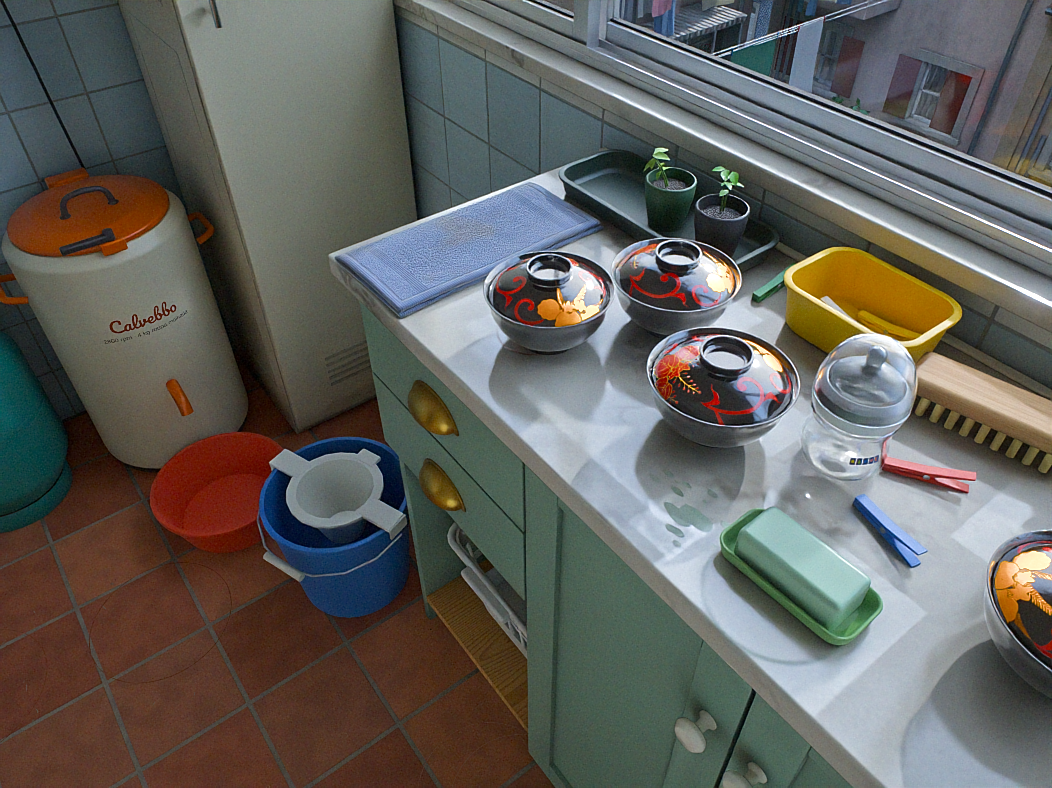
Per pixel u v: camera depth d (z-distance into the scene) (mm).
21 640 1557
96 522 1769
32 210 1544
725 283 816
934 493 700
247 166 1483
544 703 1129
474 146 1490
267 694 1471
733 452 738
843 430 662
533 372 823
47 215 1528
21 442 1632
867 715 555
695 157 1049
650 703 849
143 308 1560
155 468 1837
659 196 973
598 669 929
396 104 1602
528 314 782
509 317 790
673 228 1008
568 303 785
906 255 846
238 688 1481
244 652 1533
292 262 1656
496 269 848
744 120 1005
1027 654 519
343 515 1580
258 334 1828
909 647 593
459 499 1047
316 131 1529
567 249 991
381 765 1375
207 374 1754
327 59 1464
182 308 1630
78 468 1886
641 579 728
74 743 1408
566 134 1251
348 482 1558
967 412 729
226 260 1771
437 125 1571
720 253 865
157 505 1672
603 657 901
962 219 831
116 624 1581
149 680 1493
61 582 1654
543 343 792
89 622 1585
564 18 1207
